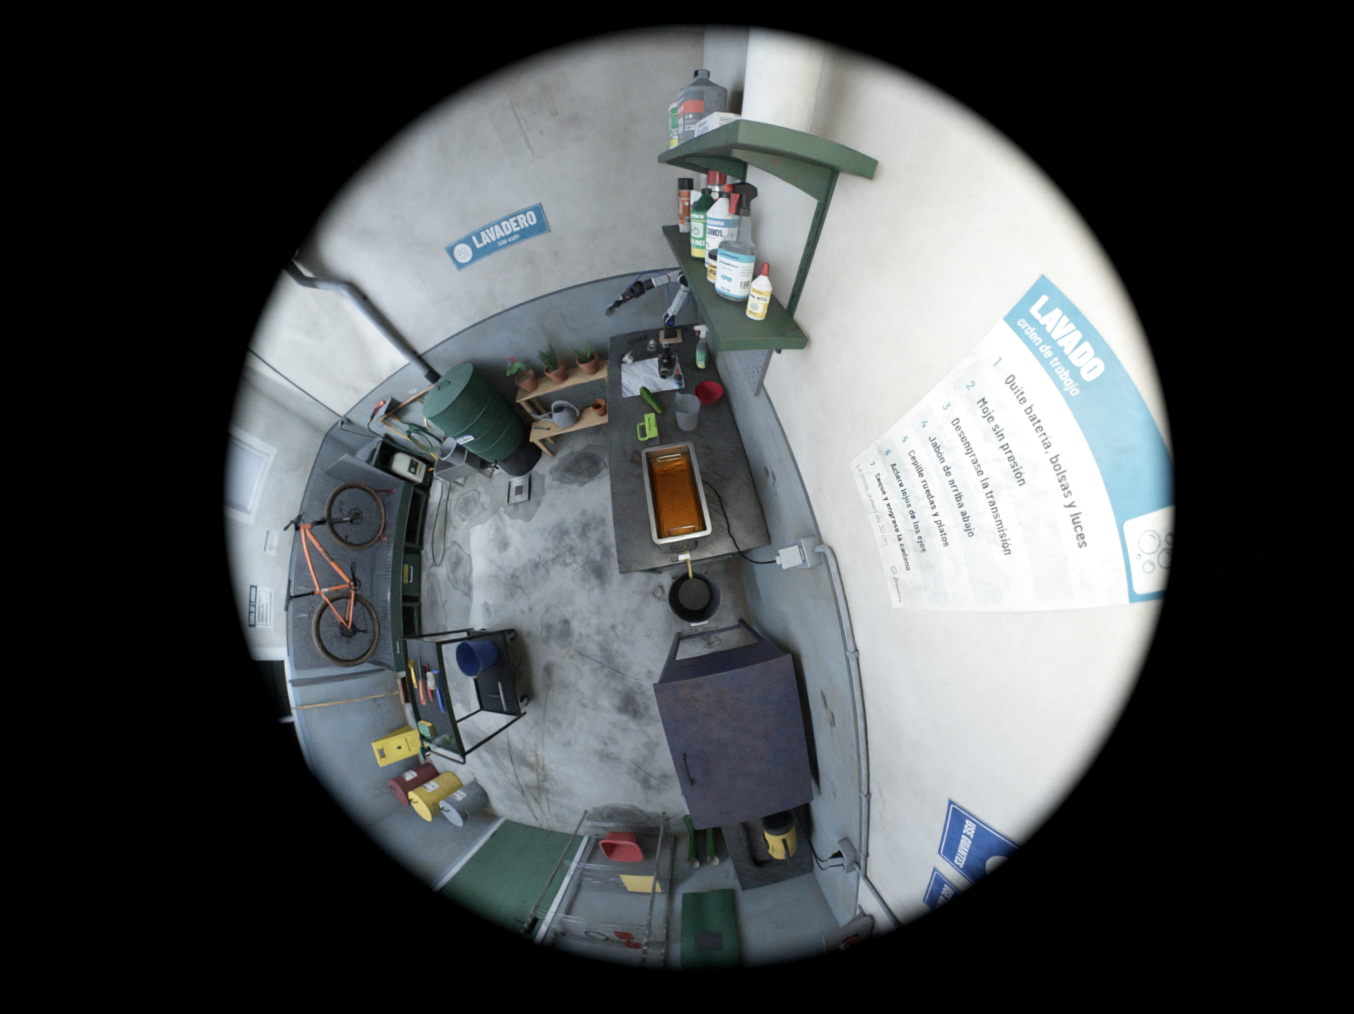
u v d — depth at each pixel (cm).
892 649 33.4
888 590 35.4
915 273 16.7
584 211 66.6
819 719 62.6
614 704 139.7
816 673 65.9
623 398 120.4
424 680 70.3
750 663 78.5
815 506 59.4
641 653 154.8
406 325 71.3
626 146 40.6
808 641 71.6
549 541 180.2
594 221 73.3
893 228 15.4
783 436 70.2
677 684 72.9
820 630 62.8
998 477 15.1
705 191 37.6
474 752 103.8
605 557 177.9
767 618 119.6
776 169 17.2
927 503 26.0
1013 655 11.4
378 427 118.8
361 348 58.8
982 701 13.4
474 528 180.5
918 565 28.3
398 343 74.0
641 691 144.6
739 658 86.4
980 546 17.9
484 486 195.1
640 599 168.4
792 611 84.0
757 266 53.5
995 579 15.5
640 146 41.9
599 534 183.7
